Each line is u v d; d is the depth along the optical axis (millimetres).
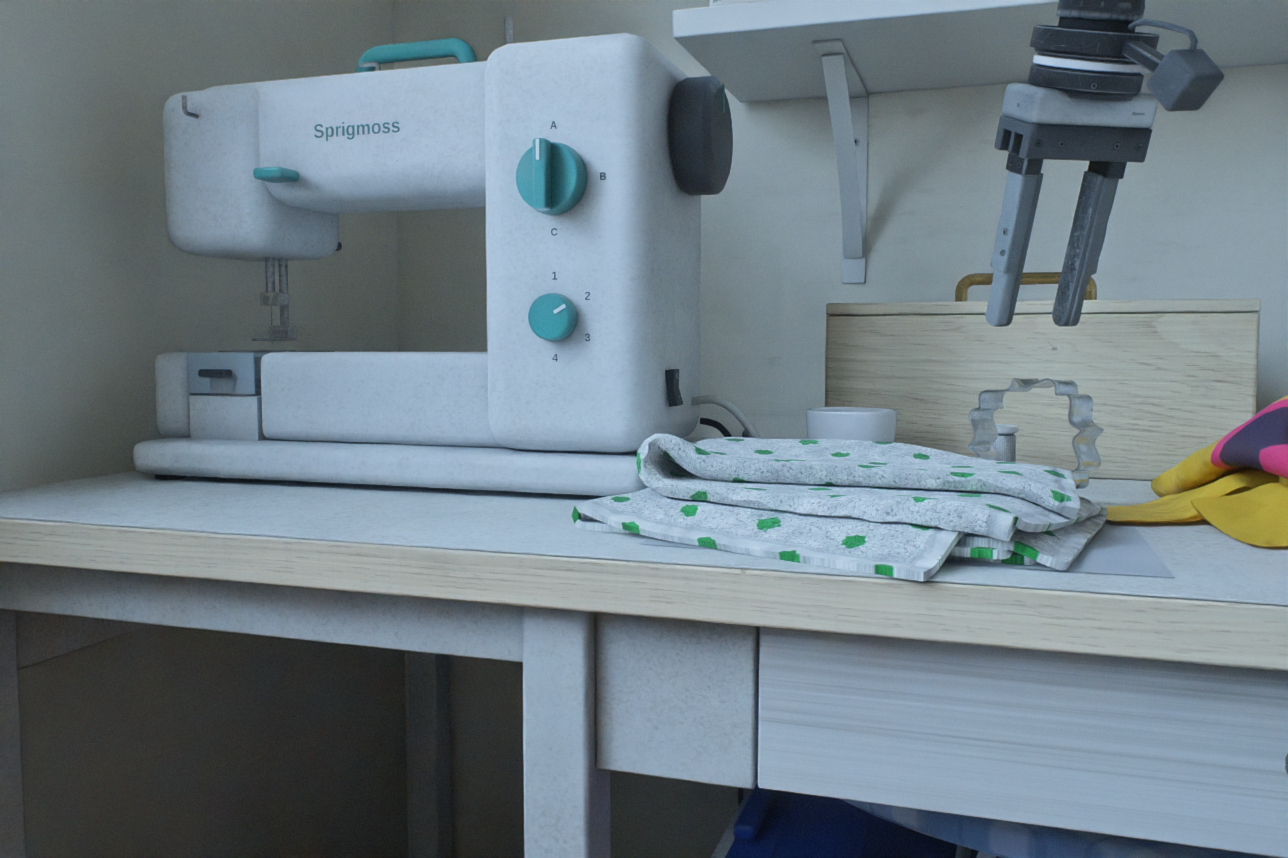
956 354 790
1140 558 482
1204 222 972
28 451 767
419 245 1227
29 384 766
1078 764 449
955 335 789
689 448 559
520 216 661
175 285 901
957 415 793
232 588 582
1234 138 960
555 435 667
